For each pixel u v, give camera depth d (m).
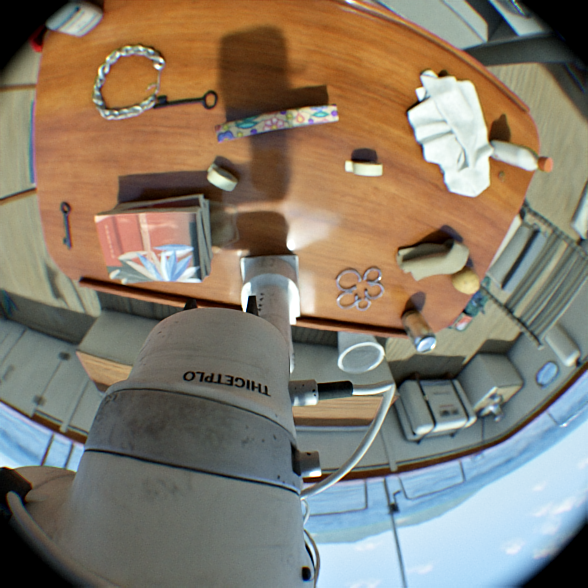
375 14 0.250
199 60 0.302
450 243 0.535
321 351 1.775
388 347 1.906
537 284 1.639
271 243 0.540
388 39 0.288
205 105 0.353
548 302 1.754
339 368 1.680
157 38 0.256
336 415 1.647
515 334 2.035
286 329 0.421
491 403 1.962
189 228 0.397
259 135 0.405
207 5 0.230
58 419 1.164
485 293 0.933
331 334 1.769
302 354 1.709
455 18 0.307
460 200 0.489
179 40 0.269
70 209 0.432
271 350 0.101
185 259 0.431
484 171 0.439
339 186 0.472
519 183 0.451
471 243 0.559
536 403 1.646
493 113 0.355
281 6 0.248
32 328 1.606
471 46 0.379
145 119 0.355
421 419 1.747
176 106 0.351
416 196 0.486
